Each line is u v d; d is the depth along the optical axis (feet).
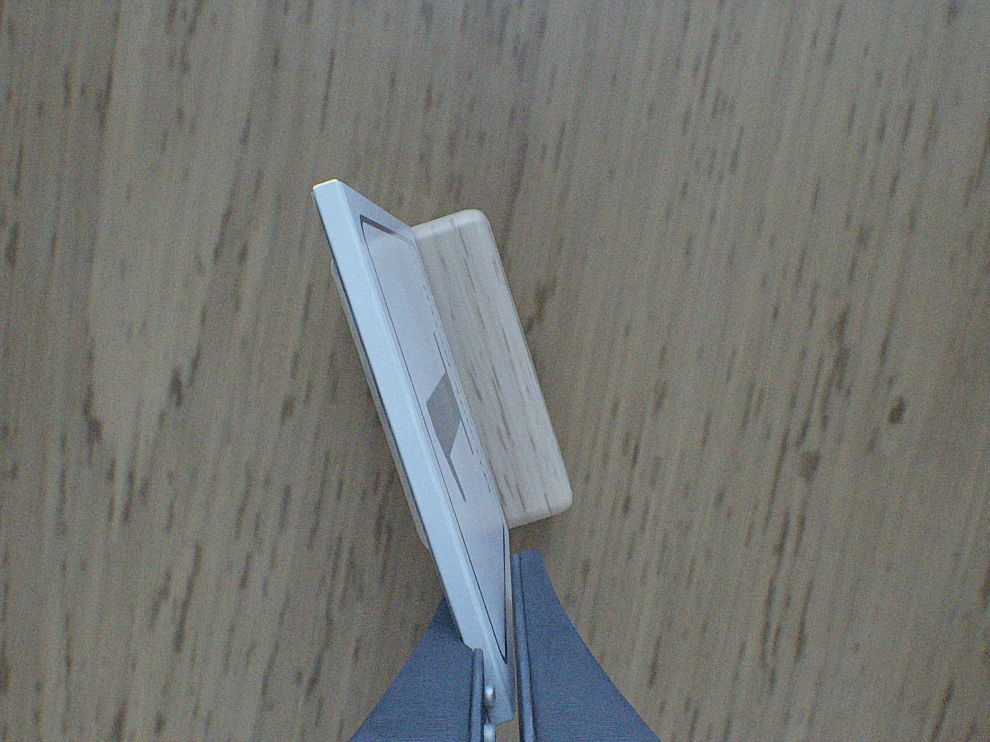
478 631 0.321
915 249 0.625
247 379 0.649
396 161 0.627
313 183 0.630
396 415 0.312
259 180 0.631
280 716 0.680
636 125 0.619
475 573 0.337
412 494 0.320
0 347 0.651
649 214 0.627
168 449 0.657
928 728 0.668
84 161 0.632
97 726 0.685
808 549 0.653
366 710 0.678
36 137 0.631
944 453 0.642
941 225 0.622
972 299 0.628
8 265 0.643
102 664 0.679
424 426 0.322
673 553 0.656
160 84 0.624
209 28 0.619
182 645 0.675
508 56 0.616
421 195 0.629
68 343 0.649
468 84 0.619
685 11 0.609
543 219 0.629
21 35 0.623
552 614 0.344
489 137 0.623
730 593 0.659
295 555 0.664
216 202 0.633
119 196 0.635
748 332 0.635
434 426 0.352
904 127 0.615
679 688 0.669
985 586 0.653
